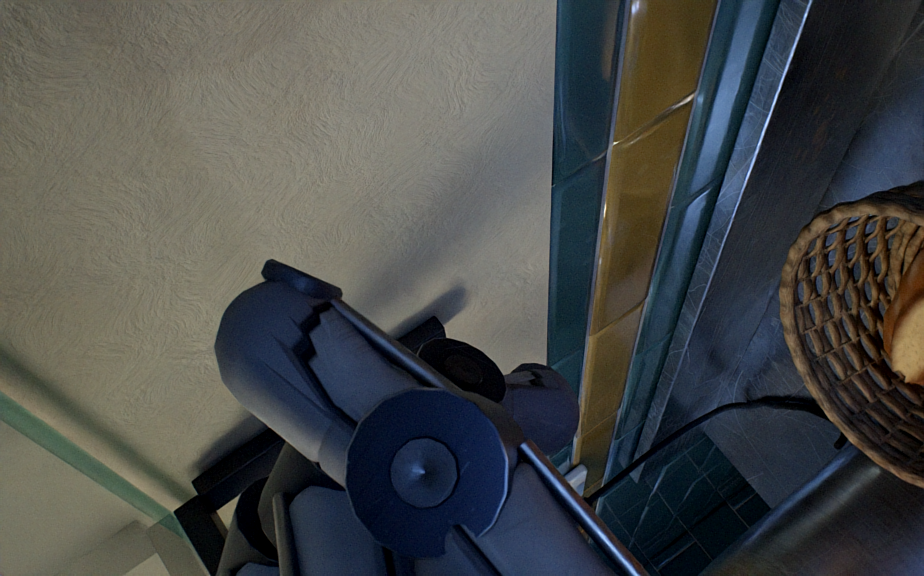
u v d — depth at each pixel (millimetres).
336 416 101
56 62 205
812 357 610
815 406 778
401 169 318
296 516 117
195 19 219
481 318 457
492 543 96
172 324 305
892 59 488
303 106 265
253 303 105
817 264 557
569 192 414
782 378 800
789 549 654
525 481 100
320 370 104
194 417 359
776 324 755
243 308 106
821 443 808
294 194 293
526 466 102
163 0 210
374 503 98
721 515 2042
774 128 456
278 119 262
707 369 787
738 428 944
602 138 392
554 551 97
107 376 304
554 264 464
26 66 201
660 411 813
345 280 351
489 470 97
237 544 134
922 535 638
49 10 195
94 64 212
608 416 774
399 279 376
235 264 301
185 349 320
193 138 248
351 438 101
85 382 300
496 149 346
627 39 349
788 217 590
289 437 105
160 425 348
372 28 258
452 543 96
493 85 314
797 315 590
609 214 460
